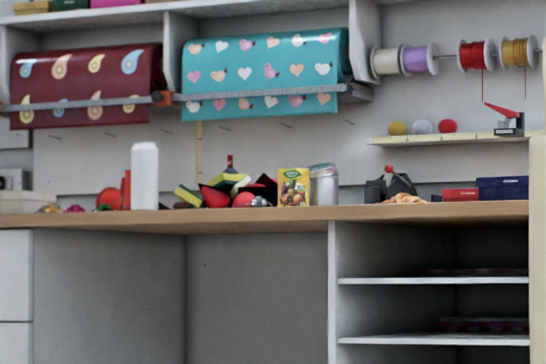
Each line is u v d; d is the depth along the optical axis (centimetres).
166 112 460.5
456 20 425.3
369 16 427.3
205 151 455.9
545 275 136.2
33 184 482.7
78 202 475.7
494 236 417.3
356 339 353.2
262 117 448.6
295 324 437.7
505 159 418.3
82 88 455.5
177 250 448.3
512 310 414.5
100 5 453.1
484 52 409.8
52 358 394.4
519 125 403.1
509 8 419.2
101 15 449.4
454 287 419.4
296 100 426.8
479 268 381.2
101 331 413.8
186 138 458.6
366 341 352.2
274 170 446.5
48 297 393.4
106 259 416.5
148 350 433.9
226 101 435.7
